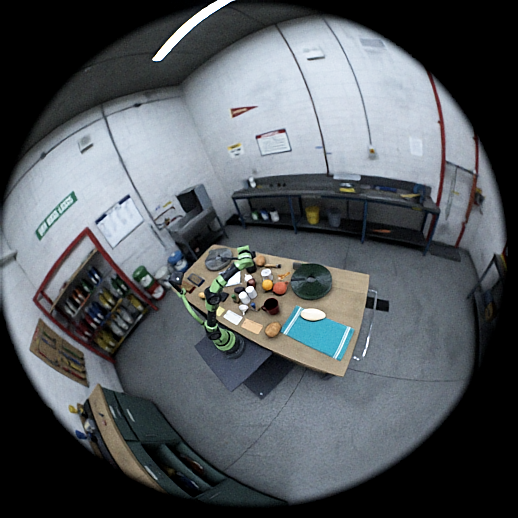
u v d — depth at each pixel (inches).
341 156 71.81
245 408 40.14
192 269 62.29
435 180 38.38
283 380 46.23
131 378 54.77
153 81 48.33
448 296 32.81
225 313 41.82
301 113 64.49
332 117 57.10
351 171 74.52
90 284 60.28
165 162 95.57
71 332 43.82
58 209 39.46
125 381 52.77
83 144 38.52
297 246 100.98
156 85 55.74
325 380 40.84
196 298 49.32
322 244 94.90
